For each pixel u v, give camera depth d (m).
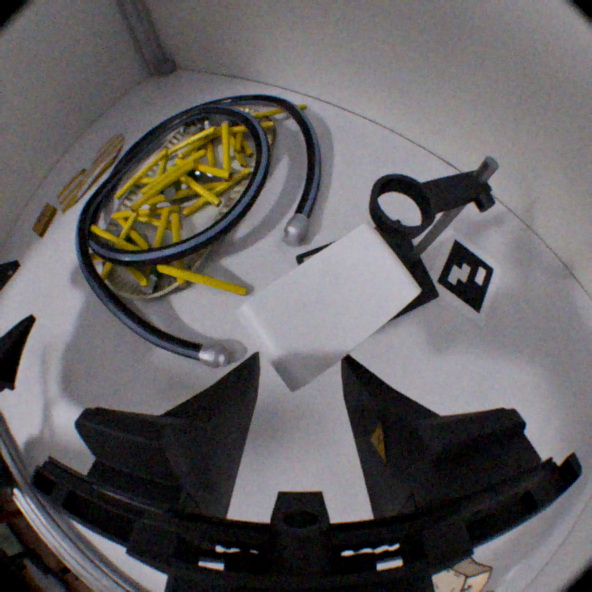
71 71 0.237
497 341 0.247
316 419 0.235
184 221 0.285
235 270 0.275
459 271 0.269
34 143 0.272
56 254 0.292
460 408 0.231
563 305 0.254
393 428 0.064
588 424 0.198
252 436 0.231
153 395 0.242
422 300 0.254
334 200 0.294
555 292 0.259
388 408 0.074
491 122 0.209
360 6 0.165
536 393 0.226
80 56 0.227
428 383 0.240
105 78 0.323
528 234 0.283
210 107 0.286
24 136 0.238
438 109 0.247
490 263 0.271
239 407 0.090
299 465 0.223
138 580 0.158
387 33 0.186
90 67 0.269
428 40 0.167
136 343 0.256
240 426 0.091
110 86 0.350
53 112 0.269
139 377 0.247
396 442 0.062
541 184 0.218
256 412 0.238
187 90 0.375
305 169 0.307
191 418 0.068
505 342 0.246
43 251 0.295
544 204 0.236
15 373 0.148
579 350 0.234
